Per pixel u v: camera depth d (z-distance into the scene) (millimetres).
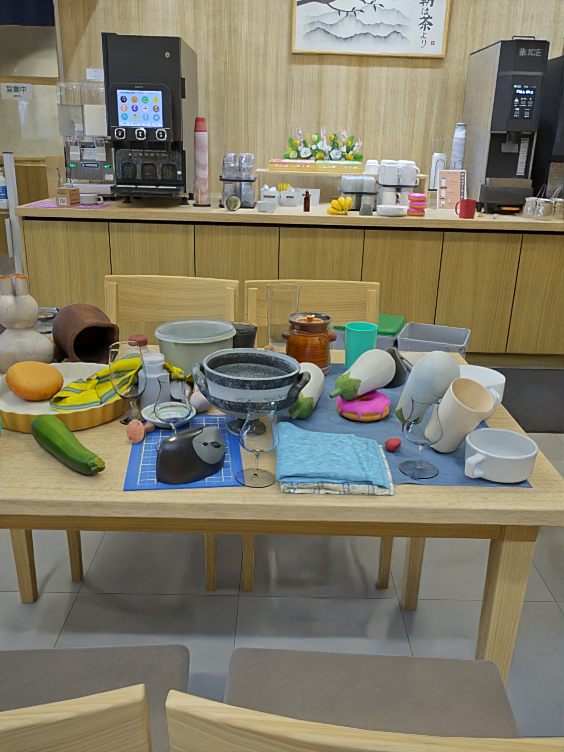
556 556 2072
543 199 3608
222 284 2028
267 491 977
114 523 1029
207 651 1646
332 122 4283
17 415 1119
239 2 4047
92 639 1674
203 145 3621
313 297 2069
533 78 3506
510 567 1044
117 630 1707
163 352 1337
